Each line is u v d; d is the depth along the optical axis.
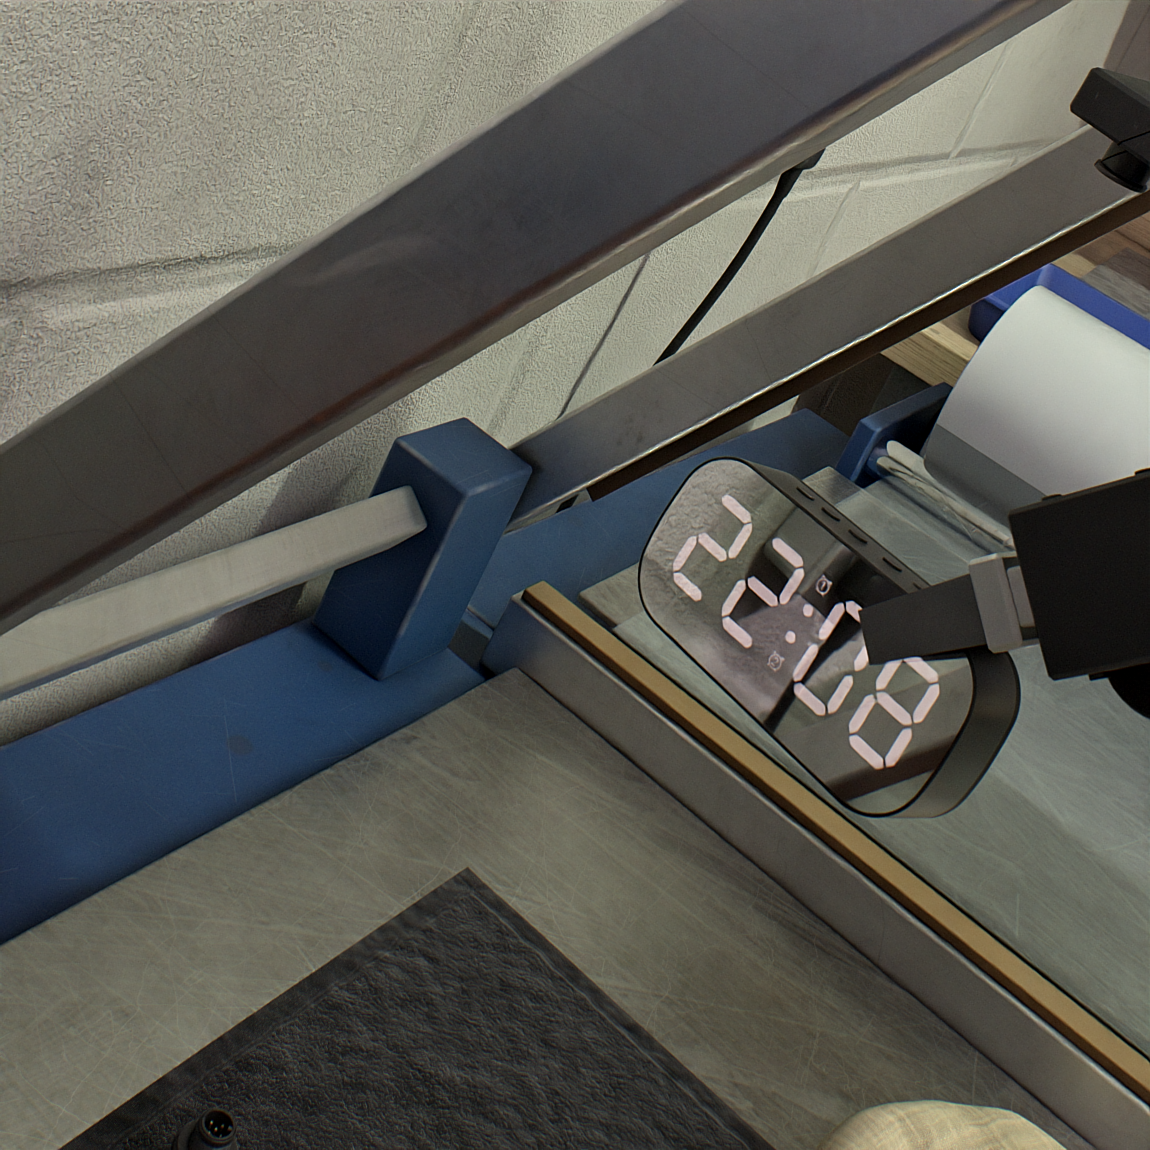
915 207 1.536
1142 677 0.484
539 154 0.302
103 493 0.351
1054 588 0.488
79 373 0.708
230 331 0.335
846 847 0.819
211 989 0.638
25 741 0.732
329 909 0.697
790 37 0.279
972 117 1.542
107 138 0.653
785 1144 0.683
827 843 0.823
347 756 0.807
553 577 1.025
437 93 0.822
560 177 0.300
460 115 0.848
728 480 0.595
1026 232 0.775
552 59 0.893
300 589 0.955
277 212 0.765
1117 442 1.148
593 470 0.881
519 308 0.305
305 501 0.911
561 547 1.060
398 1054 0.641
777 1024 0.742
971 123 1.548
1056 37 1.634
